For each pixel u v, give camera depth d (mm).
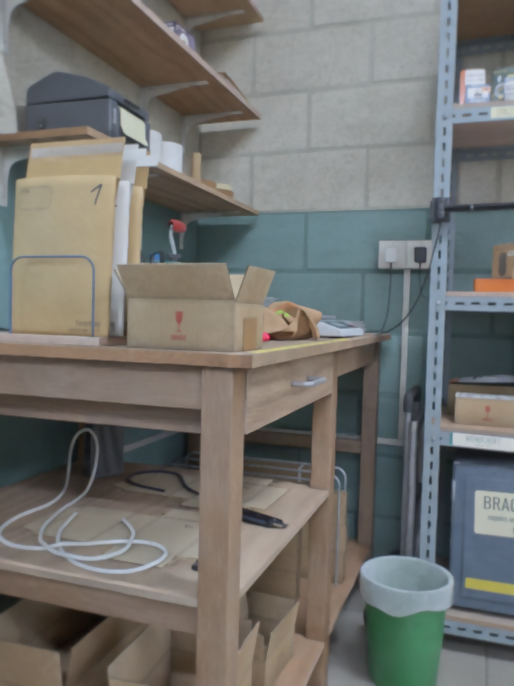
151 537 1050
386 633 1412
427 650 1403
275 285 2151
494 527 1570
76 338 879
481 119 1524
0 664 1087
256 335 880
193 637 1156
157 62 1649
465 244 1943
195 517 1156
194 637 1155
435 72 1954
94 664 1140
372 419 1969
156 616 862
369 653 1472
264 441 2099
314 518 1385
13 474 1395
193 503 1240
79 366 888
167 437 2086
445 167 1555
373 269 2040
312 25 2078
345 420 2087
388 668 1418
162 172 1507
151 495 1300
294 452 2149
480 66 1910
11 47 1336
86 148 936
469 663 1556
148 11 1388
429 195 1972
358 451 1995
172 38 1502
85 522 1117
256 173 2159
